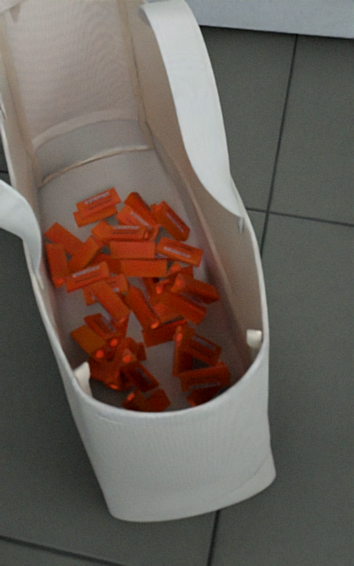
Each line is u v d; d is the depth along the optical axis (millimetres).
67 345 866
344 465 778
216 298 871
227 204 602
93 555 737
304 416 811
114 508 732
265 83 1113
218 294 876
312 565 723
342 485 766
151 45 828
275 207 978
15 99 876
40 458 797
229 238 734
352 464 778
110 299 865
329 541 735
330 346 858
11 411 829
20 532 753
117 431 545
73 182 1016
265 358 552
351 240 942
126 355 813
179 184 966
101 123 1008
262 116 1074
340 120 1063
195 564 729
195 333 829
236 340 850
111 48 909
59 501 769
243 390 536
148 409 792
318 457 784
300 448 791
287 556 729
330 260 926
